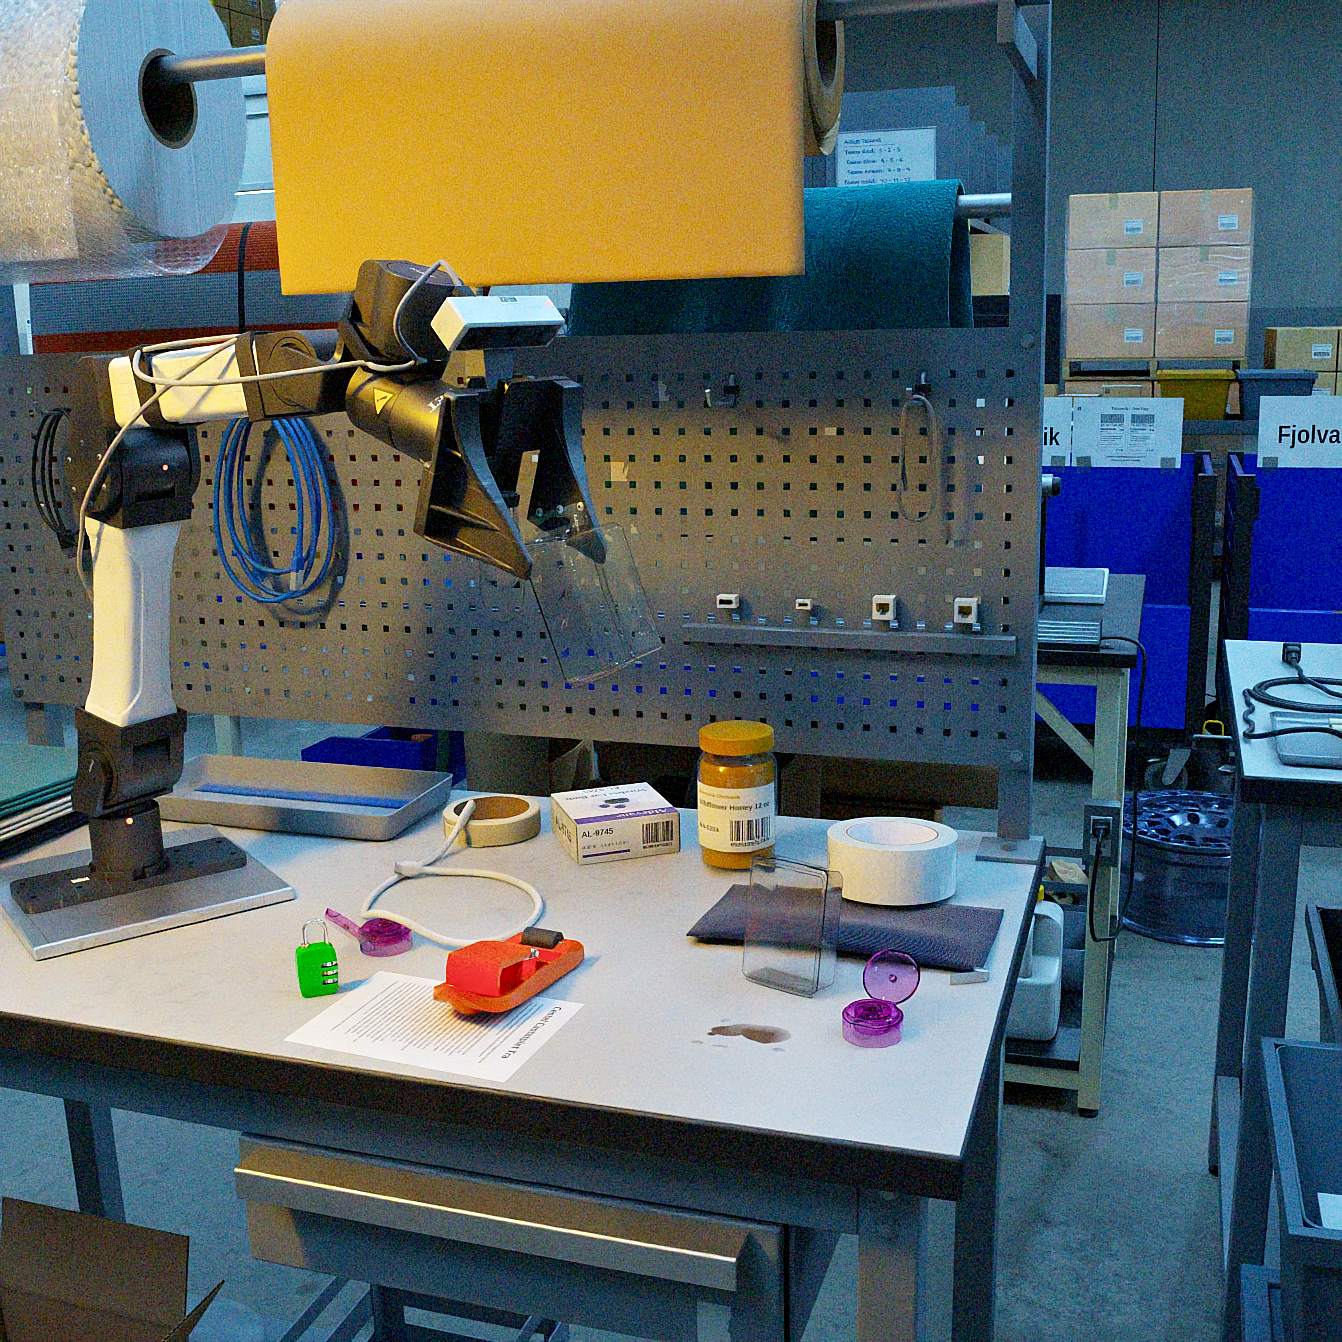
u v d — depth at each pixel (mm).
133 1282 1598
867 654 1411
